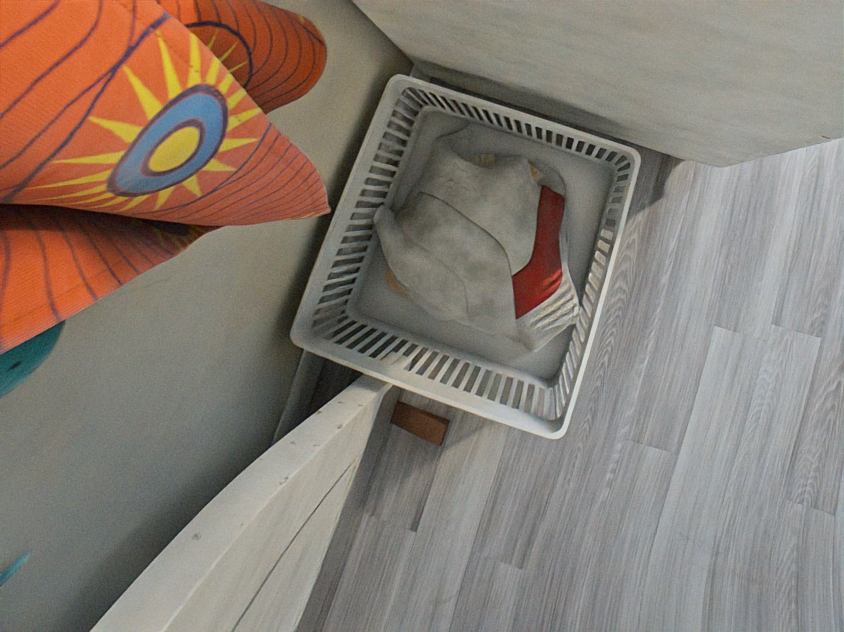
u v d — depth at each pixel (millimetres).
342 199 922
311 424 676
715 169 1204
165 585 423
